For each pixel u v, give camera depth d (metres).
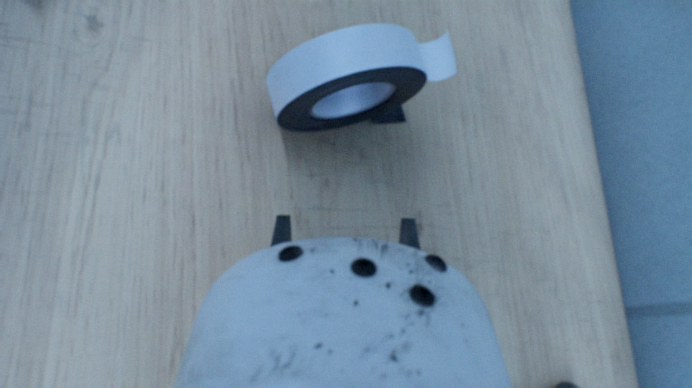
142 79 0.260
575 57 0.423
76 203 0.231
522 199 0.354
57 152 0.234
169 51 0.270
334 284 0.109
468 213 0.330
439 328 0.104
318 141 0.295
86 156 0.239
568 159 0.386
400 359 0.094
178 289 0.241
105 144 0.244
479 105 0.360
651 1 0.375
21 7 0.244
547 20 0.420
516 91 0.381
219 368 0.097
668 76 0.358
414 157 0.322
